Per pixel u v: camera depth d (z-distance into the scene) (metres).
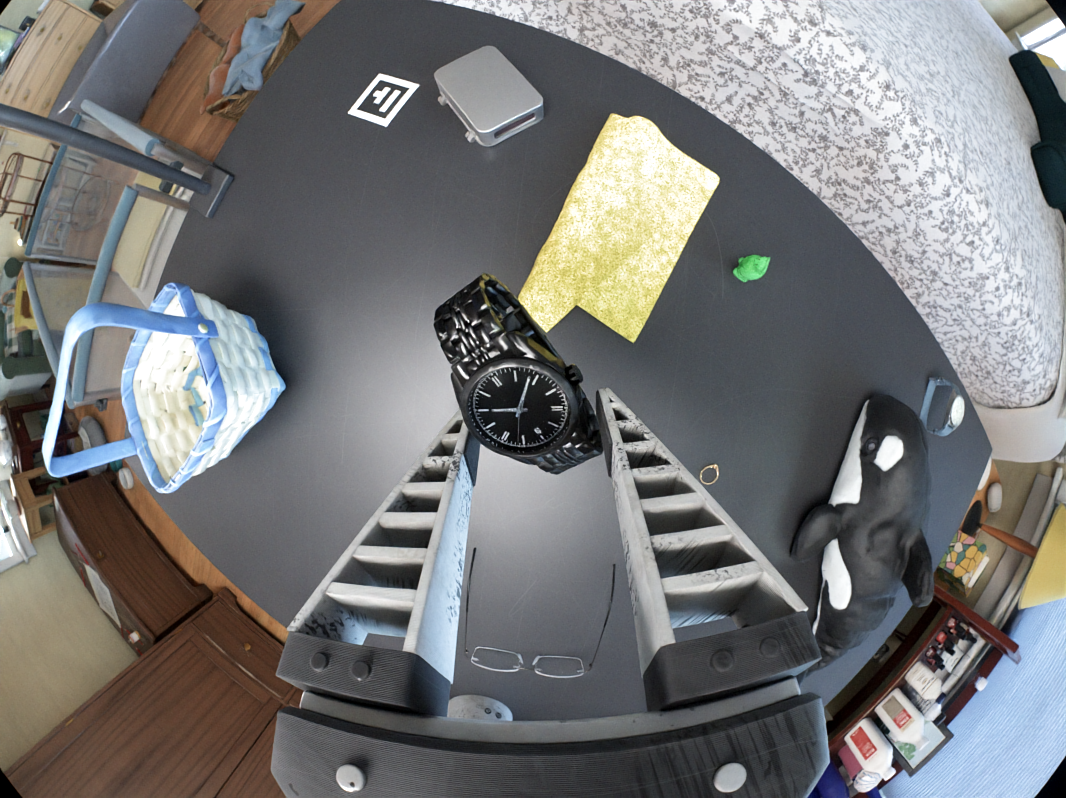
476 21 0.297
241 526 0.377
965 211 0.271
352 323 0.341
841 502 0.303
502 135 0.306
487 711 0.359
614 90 0.303
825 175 0.455
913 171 0.301
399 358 0.343
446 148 0.319
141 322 0.168
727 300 0.321
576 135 0.311
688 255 0.319
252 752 0.692
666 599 0.074
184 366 0.320
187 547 1.284
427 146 0.319
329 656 0.062
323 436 0.355
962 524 0.536
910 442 0.247
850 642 0.281
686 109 0.300
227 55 0.736
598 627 0.363
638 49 0.472
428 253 0.331
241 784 0.537
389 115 0.316
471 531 0.357
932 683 0.319
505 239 0.326
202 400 0.355
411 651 0.064
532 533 0.354
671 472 0.104
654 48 0.448
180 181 0.271
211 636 1.013
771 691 0.052
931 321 0.478
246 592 0.390
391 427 0.350
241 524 0.376
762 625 0.058
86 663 0.576
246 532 0.377
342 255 0.335
